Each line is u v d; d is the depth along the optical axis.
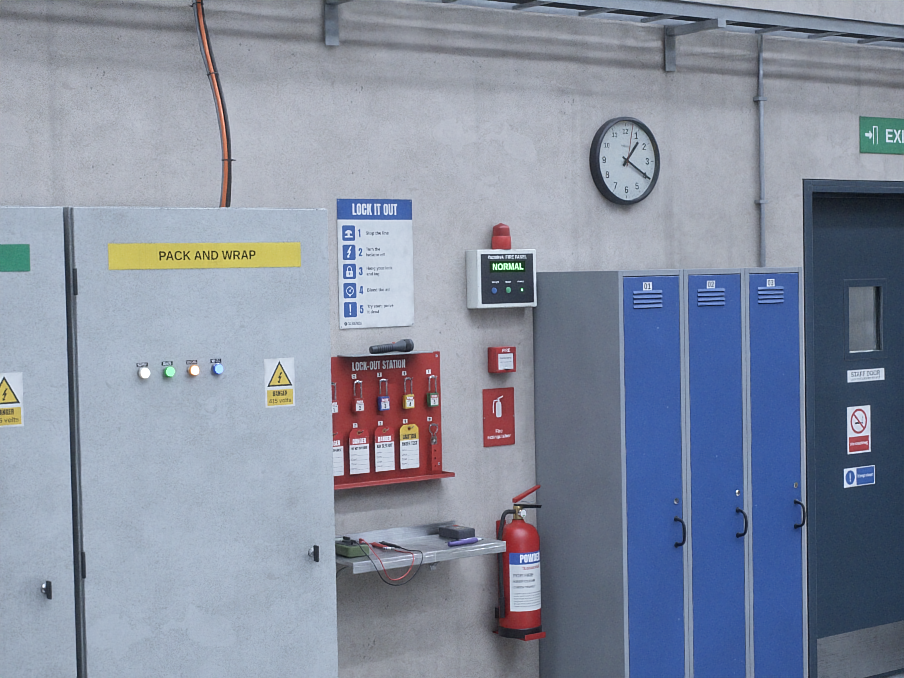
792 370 6.091
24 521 4.372
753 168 6.597
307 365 4.876
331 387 5.442
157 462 4.596
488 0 5.660
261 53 5.268
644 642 5.681
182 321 4.632
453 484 5.752
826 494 7.081
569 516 5.826
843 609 7.161
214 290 4.690
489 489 5.846
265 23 5.274
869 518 7.250
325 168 5.418
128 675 4.557
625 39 6.180
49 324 4.401
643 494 5.664
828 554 7.096
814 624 6.860
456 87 5.724
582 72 6.060
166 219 4.597
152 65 5.045
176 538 4.635
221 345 4.706
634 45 6.208
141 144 5.029
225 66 5.193
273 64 5.295
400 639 5.633
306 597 4.891
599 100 6.111
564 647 5.876
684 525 5.723
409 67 5.606
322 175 5.411
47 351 4.400
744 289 5.933
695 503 5.811
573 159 6.043
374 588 5.566
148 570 4.587
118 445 4.526
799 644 6.144
